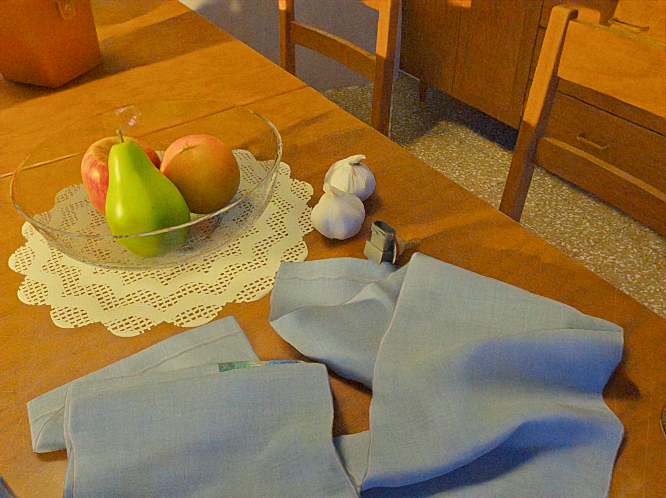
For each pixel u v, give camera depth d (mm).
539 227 1761
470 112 2371
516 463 347
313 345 410
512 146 2144
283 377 375
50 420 375
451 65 2039
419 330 429
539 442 353
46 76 818
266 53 1773
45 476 360
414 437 349
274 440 351
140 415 360
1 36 781
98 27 1033
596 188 788
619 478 343
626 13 1432
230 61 882
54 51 805
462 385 366
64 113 764
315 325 417
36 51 789
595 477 342
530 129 833
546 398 380
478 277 446
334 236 517
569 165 812
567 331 381
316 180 611
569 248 1678
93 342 445
